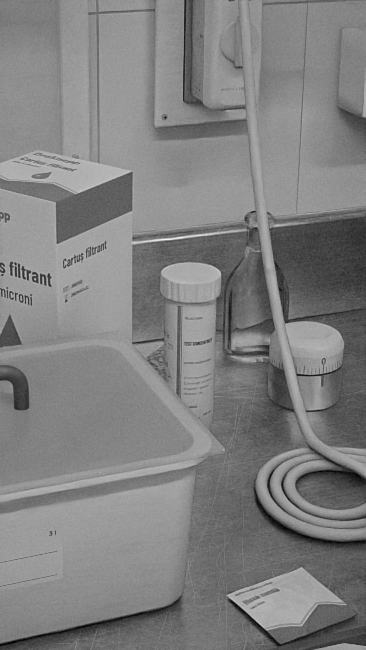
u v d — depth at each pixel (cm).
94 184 91.7
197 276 99.2
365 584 85.6
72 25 108.0
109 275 95.6
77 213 90.4
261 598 83.1
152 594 81.4
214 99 108.8
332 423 106.6
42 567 77.2
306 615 81.5
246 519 92.7
